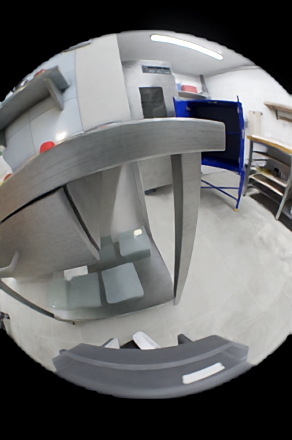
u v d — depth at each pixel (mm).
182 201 193
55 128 395
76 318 422
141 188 672
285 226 856
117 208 779
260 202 1307
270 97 474
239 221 1125
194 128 104
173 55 684
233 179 1967
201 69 1038
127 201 775
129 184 719
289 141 664
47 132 385
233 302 547
